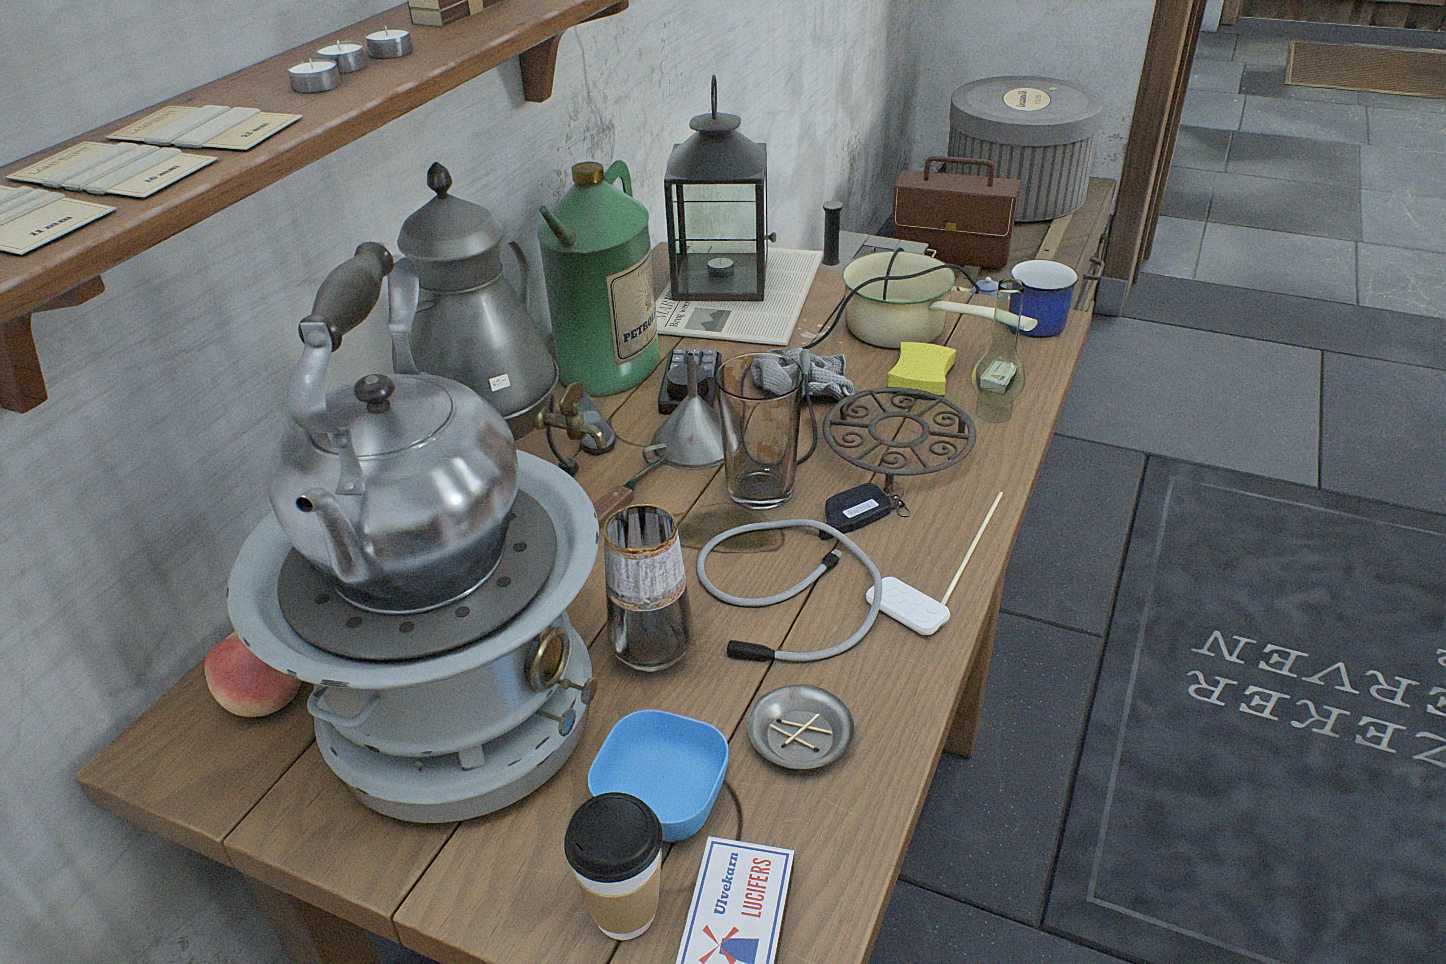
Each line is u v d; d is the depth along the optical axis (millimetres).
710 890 778
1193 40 2994
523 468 890
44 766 907
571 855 721
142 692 984
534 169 1372
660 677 976
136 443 918
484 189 1285
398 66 918
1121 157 2892
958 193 2348
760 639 1009
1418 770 1870
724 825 850
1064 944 1642
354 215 1096
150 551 957
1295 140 4177
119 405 895
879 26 2553
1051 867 1755
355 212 1096
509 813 866
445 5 1005
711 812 860
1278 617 2169
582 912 796
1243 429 2682
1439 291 3203
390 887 817
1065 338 1423
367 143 1090
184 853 1077
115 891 1008
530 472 886
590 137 1478
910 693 951
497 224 995
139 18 834
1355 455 2584
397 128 1125
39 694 887
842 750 886
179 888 1081
